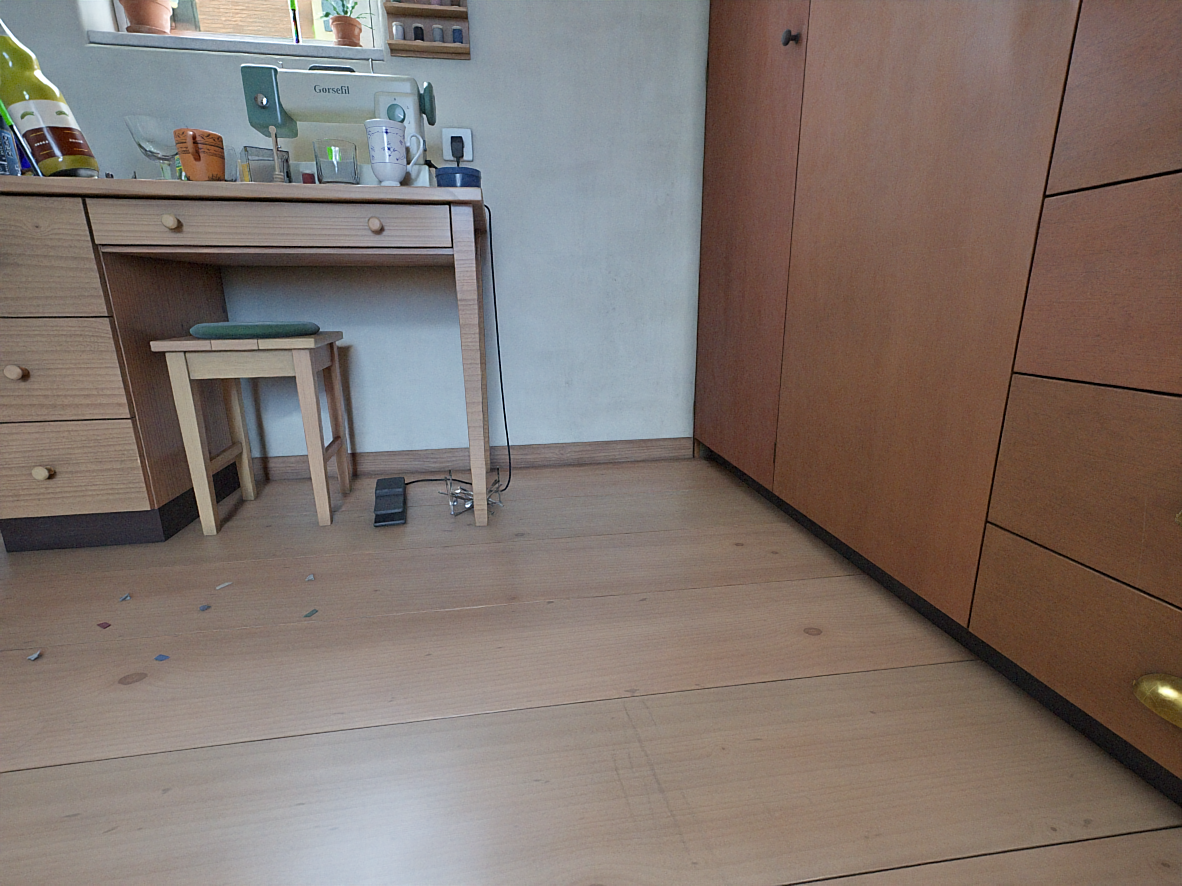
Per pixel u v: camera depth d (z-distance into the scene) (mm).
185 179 1366
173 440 1358
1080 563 659
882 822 607
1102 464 624
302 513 1502
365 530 1383
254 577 1156
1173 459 560
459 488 1681
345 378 1752
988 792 644
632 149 1714
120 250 1152
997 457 758
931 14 833
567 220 1735
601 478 1759
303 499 1603
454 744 717
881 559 997
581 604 1038
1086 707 657
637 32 1641
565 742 718
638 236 1778
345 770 680
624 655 889
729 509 1492
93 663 891
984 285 762
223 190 1113
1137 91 578
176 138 1114
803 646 908
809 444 1212
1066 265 653
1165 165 556
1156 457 574
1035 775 666
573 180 1710
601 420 1905
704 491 1632
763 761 686
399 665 872
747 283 1475
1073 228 644
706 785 653
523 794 644
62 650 925
